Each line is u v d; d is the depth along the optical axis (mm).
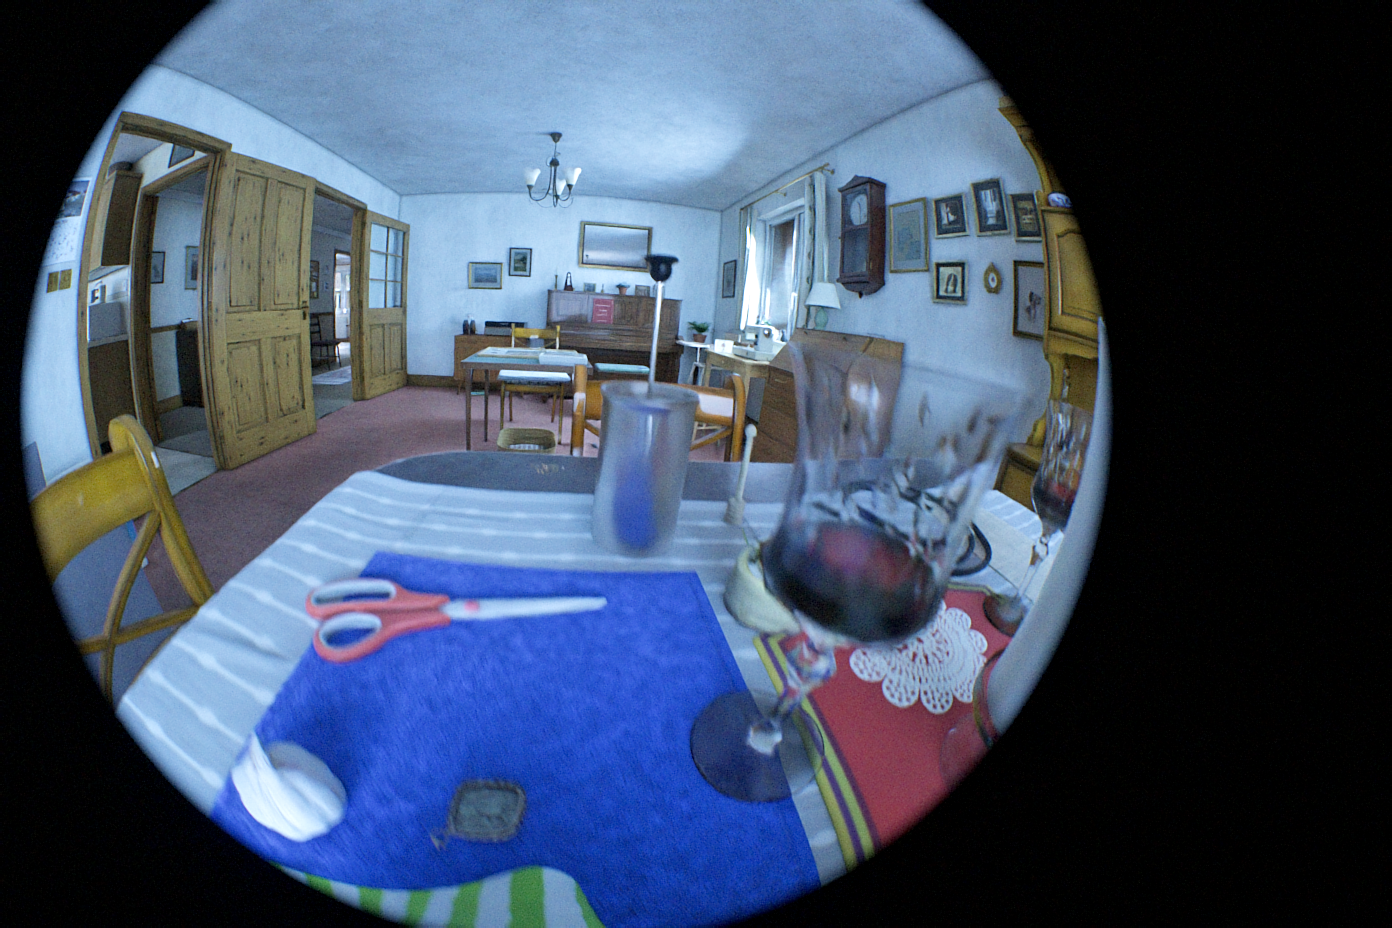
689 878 79
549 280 4475
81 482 214
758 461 2485
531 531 374
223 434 1902
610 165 3217
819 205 2182
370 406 3689
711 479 523
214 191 1539
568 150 2927
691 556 342
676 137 2474
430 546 334
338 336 10208
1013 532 308
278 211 2062
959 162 1017
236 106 1425
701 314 4562
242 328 1970
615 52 1505
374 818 100
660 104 2015
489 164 3296
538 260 4416
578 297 4186
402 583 274
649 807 121
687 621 253
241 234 1806
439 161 3166
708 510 431
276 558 270
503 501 431
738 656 222
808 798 110
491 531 369
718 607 272
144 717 80
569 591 285
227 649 168
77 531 191
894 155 1475
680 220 4283
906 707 146
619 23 1255
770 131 2085
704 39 1279
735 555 342
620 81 1795
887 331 1774
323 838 78
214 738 106
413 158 3041
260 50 1031
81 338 822
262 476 1971
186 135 1133
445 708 174
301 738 131
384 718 159
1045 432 689
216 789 73
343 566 287
